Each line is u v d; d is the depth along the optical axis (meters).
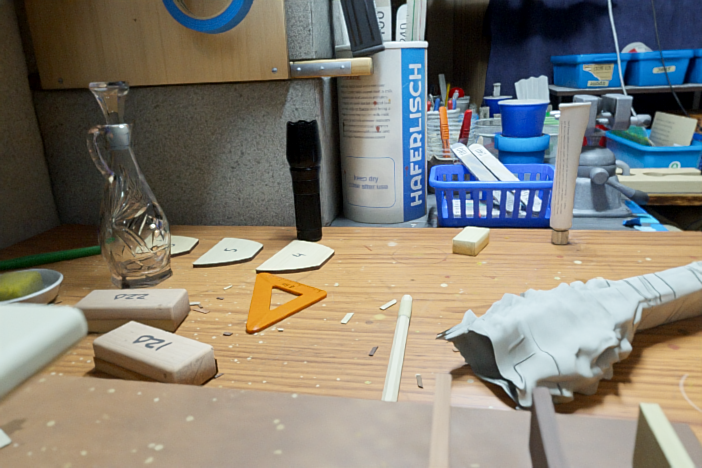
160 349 0.358
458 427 0.177
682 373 0.345
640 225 0.660
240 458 0.168
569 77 1.440
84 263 0.604
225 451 0.171
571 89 1.390
